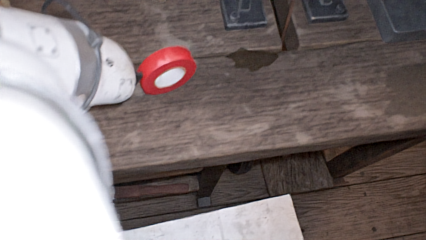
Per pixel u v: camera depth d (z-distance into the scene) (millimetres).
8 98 106
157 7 485
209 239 553
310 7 490
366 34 496
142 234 548
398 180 1318
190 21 480
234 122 426
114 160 395
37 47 211
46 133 100
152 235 548
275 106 439
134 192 848
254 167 1292
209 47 466
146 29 469
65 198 78
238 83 448
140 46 458
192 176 932
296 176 1047
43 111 112
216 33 476
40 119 105
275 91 448
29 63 136
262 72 457
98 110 418
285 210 581
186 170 537
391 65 479
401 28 502
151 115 421
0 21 197
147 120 418
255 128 425
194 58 459
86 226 73
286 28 494
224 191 1247
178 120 421
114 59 289
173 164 410
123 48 454
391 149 885
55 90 110
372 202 1276
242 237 558
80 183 90
